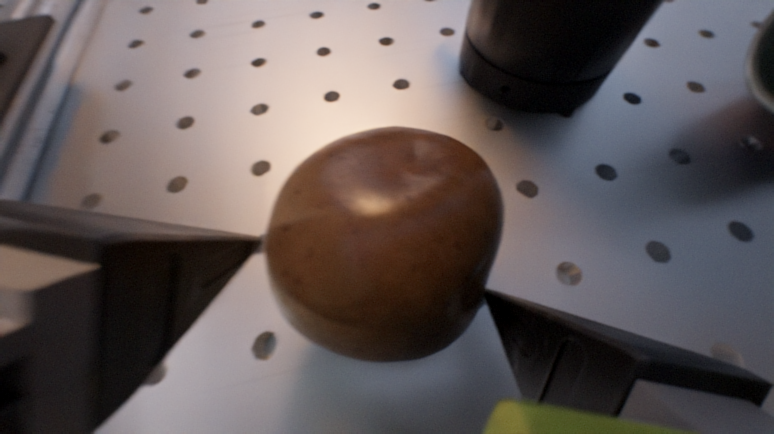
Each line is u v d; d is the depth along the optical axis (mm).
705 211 150
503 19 148
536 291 134
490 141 173
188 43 222
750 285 133
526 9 137
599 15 128
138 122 187
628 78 195
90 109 193
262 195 160
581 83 163
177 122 186
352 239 71
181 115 188
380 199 75
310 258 74
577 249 143
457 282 75
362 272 70
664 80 194
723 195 154
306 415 115
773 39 141
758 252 140
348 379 120
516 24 144
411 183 78
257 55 214
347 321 72
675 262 139
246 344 127
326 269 72
